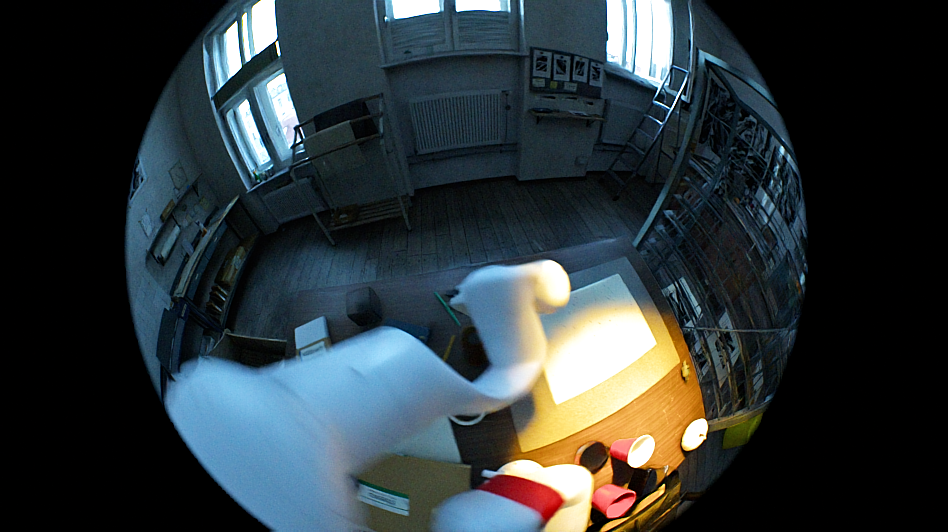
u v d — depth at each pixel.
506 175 2.564
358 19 0.879
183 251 0.860
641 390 0.347
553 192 2.394
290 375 0.076
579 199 2.289
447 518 0.067
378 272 1.802
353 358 0.105
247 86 0.899
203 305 1.128
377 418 0.083
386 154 1.476
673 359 0.368
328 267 1.876
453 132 1.964
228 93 0.750
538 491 0.090
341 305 0.605
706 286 1.282
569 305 0.552
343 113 1.385
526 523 0.054
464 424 0.367
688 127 0.326
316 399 0.071
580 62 1.383
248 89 0.939
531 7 0.969
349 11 0.782
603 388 0.384
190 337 0.719
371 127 1.591
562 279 0.273
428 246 1.960
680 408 0.258
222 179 1.405
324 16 0.722
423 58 1.303
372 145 1.862
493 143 2.112
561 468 0.139
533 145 2.140
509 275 0.231
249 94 0.988
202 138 0.838
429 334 0.537
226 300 1.312
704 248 1.285
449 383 0.123
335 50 1.043
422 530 0.148
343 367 0.096
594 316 0.518
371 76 1.346
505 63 1.533
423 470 0.279
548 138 2.085
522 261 0.675
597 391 0.382
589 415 0.346
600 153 2.418
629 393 0.353
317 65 1.087
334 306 0.603
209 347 0.825
